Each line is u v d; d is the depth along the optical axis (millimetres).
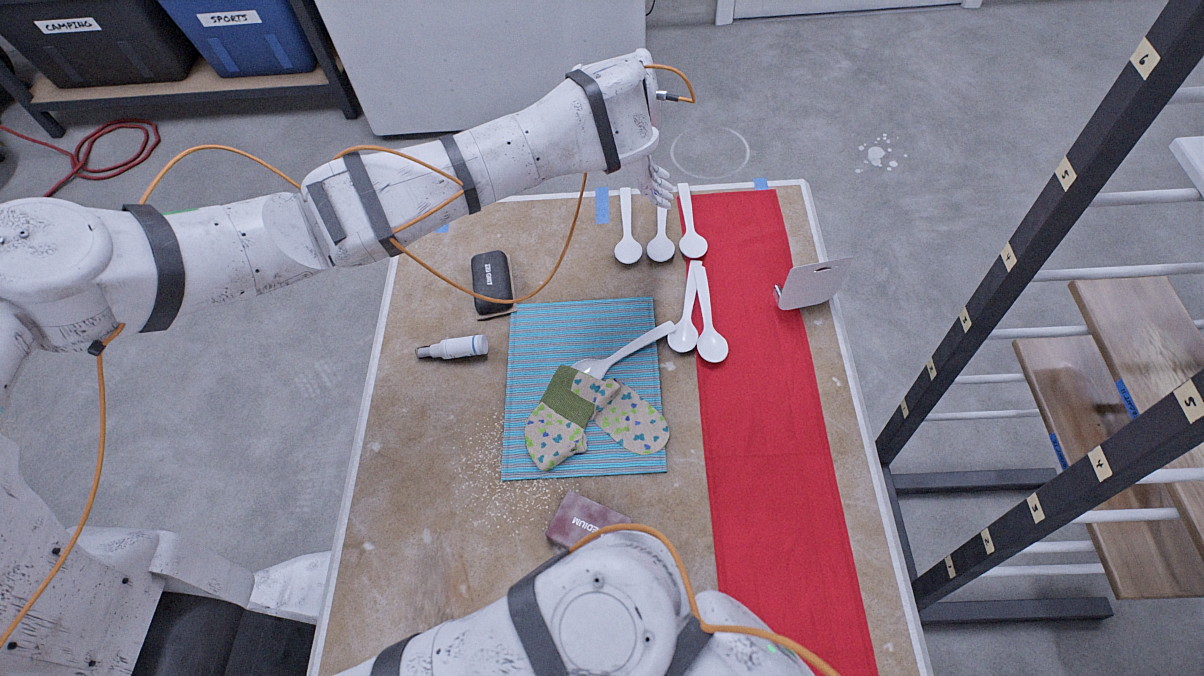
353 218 661
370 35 2090
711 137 2369
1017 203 2121
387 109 2323
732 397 984
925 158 2251
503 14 2041
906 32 2625
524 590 384
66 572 579
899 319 1914
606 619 368
